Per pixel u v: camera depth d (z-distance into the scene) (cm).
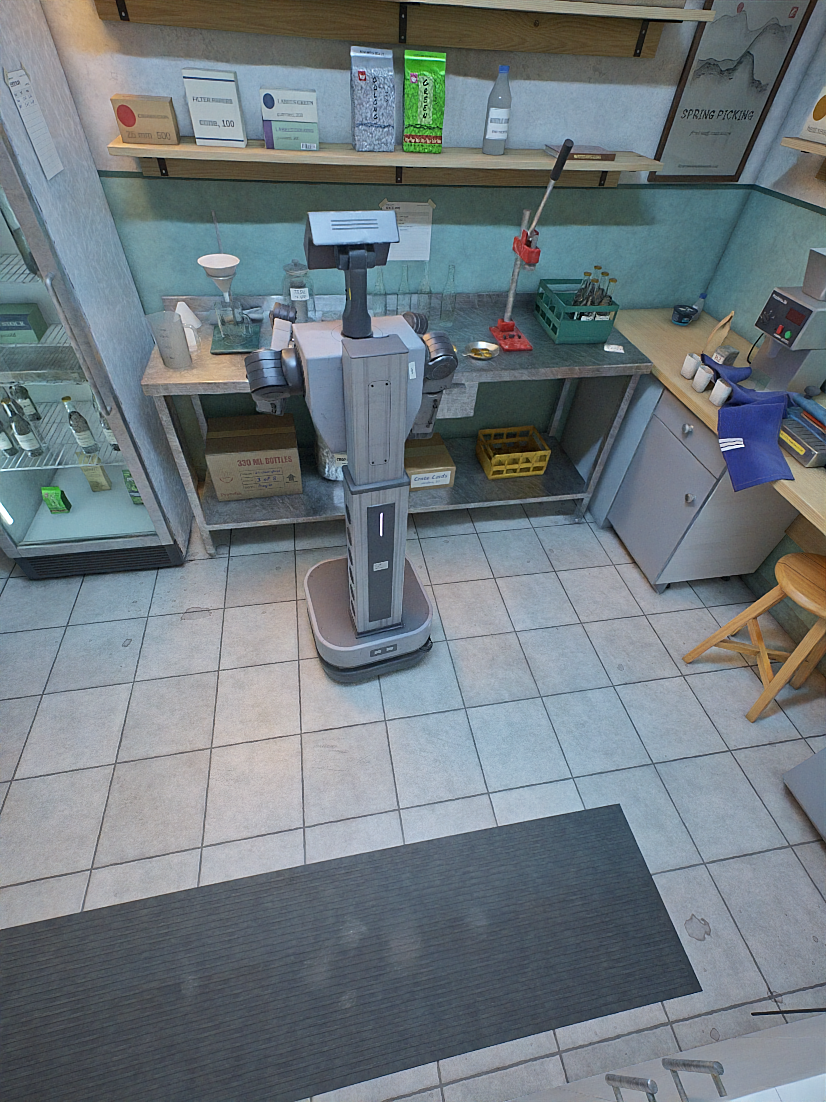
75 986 130.4
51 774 164.9
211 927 139.3
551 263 222.9
